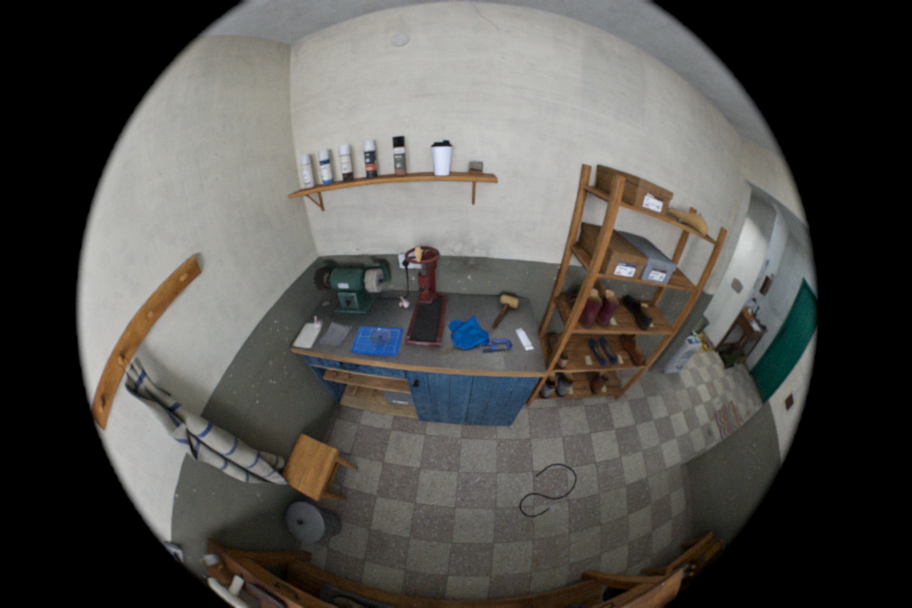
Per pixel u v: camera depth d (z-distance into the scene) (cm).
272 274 89.1
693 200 70.7
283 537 58.4
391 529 91.1
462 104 71.2
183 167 26.9
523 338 108.1
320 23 29.2
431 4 32.0
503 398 113.6
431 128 79.8
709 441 87.8
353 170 93.7
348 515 94.7
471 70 59.3
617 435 128.9
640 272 76.6
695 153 51.4
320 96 65.5
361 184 83.4
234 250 63.4
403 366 98.7
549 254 114.8
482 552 79.3
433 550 81.2
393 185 98.8
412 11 35.2
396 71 60.4
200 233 44.5
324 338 107.8
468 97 68.7
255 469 55.5
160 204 22.8
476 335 109.5
